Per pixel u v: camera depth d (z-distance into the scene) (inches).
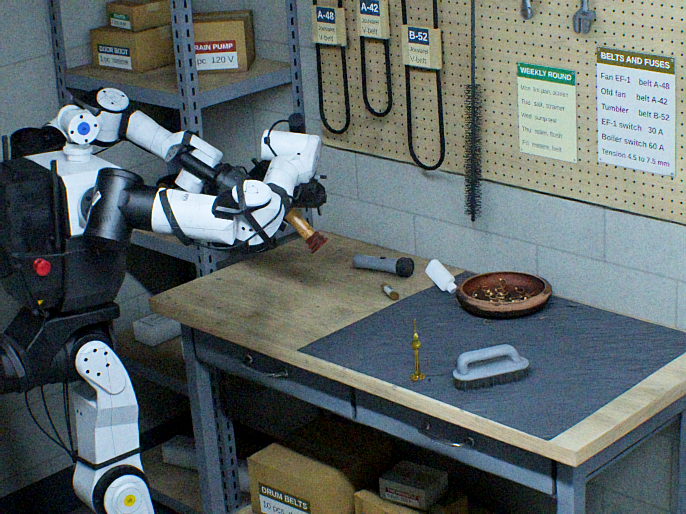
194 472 175.82
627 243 131.24
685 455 128.76
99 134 135.38
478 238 144.39
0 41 155.44
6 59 156.51
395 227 152.42
